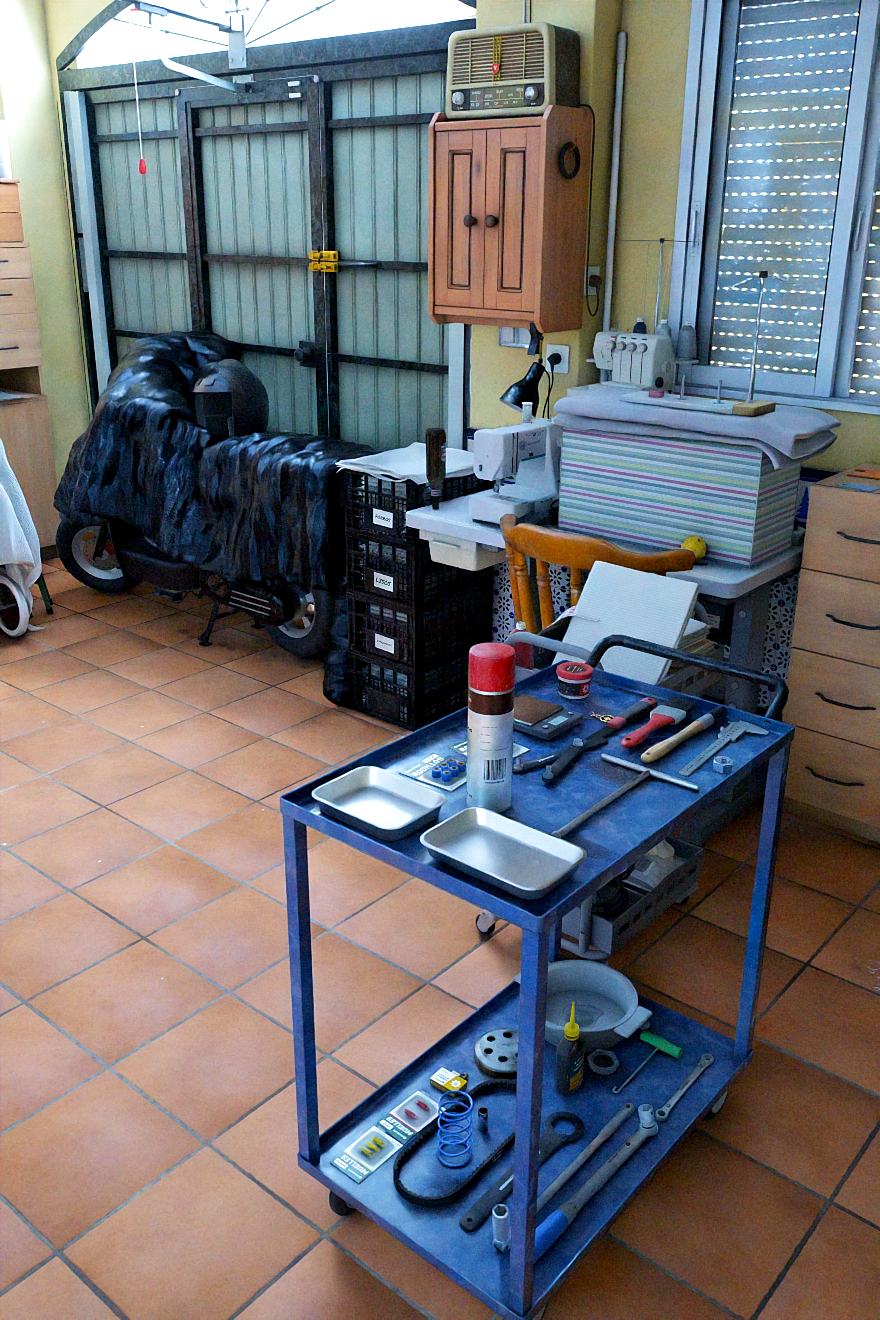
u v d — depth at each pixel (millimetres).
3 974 2505
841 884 2873
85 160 5031
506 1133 1915
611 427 2928
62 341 5377
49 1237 1861
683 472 2875
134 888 2830
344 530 3903
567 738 1850
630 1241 1863
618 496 3018
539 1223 1744
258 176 4466
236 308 4753
